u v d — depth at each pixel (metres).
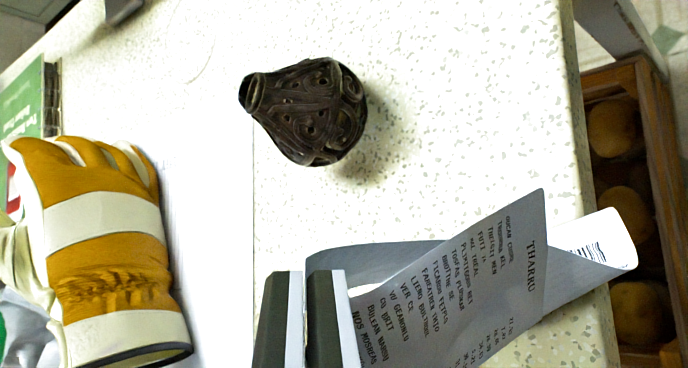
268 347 0.086
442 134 0.260
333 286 0.107
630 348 0.759
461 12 0.259
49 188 0.380
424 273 0.137
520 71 0.234
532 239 0.163
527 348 0.222
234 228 0.375
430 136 0.265
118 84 0.538
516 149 0.233
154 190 0.443
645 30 0.689
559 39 0.225
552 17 0.227
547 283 0.189
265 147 0.360
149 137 0.478
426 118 0.268
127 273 0.378
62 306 0.352
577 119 0.226
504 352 0.229
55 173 0.385
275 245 0.343
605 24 0.592
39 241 0.370
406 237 0.270
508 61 0.239
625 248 0.198
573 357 0.210
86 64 0.603
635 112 0.788
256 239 0.358
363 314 0.126
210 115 0.409
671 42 0.836
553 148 0.221
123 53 0.535
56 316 0.349
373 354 0.131
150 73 0.490
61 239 0.368
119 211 0.402
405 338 0.137
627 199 0.732
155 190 0.445
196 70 0.433
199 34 0.434
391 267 0.174
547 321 0.217
